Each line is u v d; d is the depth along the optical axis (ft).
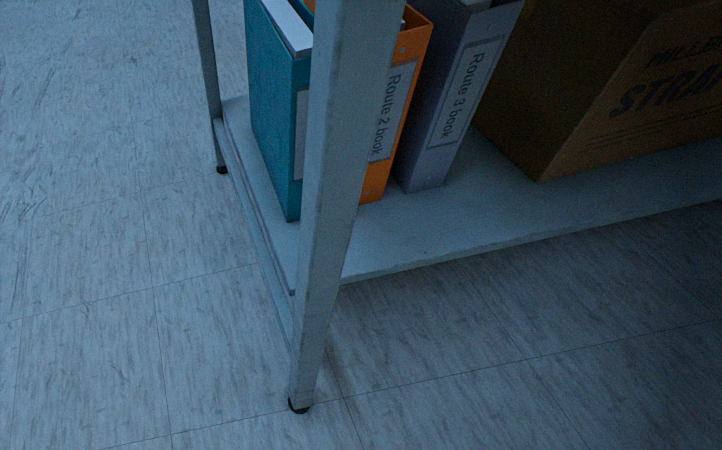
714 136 2.046
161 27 5.314
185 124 3.995
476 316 2.383
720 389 1.964
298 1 1.761
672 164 2.008
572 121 1.815
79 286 3.070
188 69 4.581
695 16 1.452
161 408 2.418
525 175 2.133
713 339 2.090
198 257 3.017
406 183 2.166
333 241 0.992
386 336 2.414
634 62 1.568
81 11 6.127
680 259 2.353
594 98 1.698
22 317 3.003
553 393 2.084
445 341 2.334
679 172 1.975
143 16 5.613
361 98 0.674
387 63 0.630
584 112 1.753
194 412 2.368
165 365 2.571
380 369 2.312
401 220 2.116
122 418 2.428
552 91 1.871
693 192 1.902
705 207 2.506
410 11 1.557
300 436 2.190
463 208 2.087
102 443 2.365
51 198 3.728
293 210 2.169
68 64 5.205
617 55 1.573
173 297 2.855
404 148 2.109
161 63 4.773
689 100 1.791
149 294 2.908
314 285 1.151
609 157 2.019
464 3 1.542
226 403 2.364
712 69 1.665
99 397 2.531
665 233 2.458
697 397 1.962
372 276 2.015
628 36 1.522
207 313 2.730
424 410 2.150
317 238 0.972
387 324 2.455
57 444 2.411
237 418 2.304
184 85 4.405
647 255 2.402
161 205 3.406
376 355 2.361
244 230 3.083
